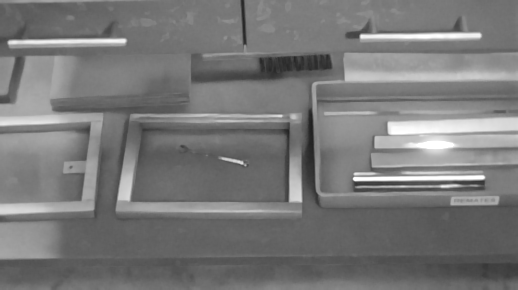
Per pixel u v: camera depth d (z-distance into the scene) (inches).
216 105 84.39
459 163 78.33
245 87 85.70
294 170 78.06
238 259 74.25
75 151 81.44
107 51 58.63
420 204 75.97
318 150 80.37
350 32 57.31
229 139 81.77
